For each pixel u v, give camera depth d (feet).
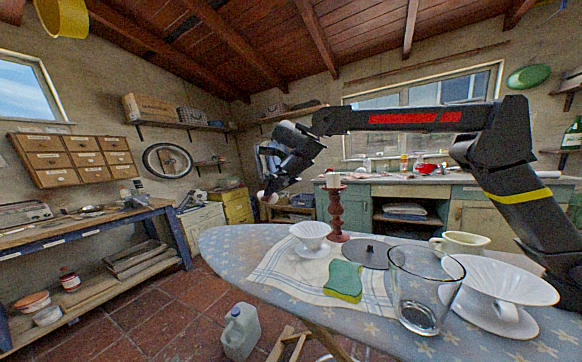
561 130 4.256
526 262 1.289
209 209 6.357
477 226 4.148
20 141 3.490
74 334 3.484
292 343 2.787
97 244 4.870
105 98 4.962
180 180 6.806
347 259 1.502
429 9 4.045
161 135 6.208
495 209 3.908
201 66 6.001
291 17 4.262
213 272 5.072
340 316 0.991
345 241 1.783
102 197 4.941
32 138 3.607
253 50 5.270
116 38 4.903
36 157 3.652
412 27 4.118
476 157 0.829
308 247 1.627
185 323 3.518
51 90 4.322
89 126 4.704
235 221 7.508
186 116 6.210
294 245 1.807
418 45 4.982
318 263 1.481
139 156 5.666
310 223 1.809
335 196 1.717
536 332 0.818
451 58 4.757
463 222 4.253
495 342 0.802
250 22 4.393
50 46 4.141
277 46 5.165
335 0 3.856
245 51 4.977
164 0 3.872
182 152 6.557
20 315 3.424
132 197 3.795
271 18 4.283
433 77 5.186
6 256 2.721
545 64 4.084
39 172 3.687
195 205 6.525
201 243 2.033
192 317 3.642
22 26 3.821
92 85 4.740
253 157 9.078
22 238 2.757
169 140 6.439
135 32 4.425
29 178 3.926
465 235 1.374
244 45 4.938
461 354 0.768
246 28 4.564
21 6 3.333
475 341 0.812
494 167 0.912
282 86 6.751
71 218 3.673
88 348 3.183
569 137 3.990
